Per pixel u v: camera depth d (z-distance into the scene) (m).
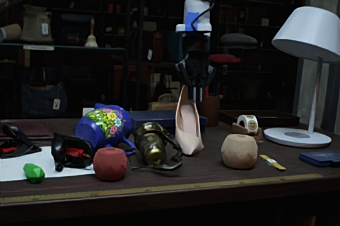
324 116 1.576
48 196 0.751
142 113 1.296
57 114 2.588
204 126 1.300
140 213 1.177
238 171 0.961
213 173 0.937
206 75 1.221
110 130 0.988
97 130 0.970
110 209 0.778
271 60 5.473
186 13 1.181
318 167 1.030
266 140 1.262
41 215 0.733
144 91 2.938
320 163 1.025
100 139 0.974
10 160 0.927
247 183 0.888
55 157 0.854
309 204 1.222
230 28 5.167
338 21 1.175
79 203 0.754
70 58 4.419
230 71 4.979
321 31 1.143
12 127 0.948
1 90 2.655
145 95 2.945
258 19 5.075
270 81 5.440
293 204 1.120
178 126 1.165
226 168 0.977
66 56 4.525
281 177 0.937
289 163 1.047
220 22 4.806
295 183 0.927
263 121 1.441
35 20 2.448
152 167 0.949
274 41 1.252
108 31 4.488
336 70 1.524
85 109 1.303
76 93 3.046
